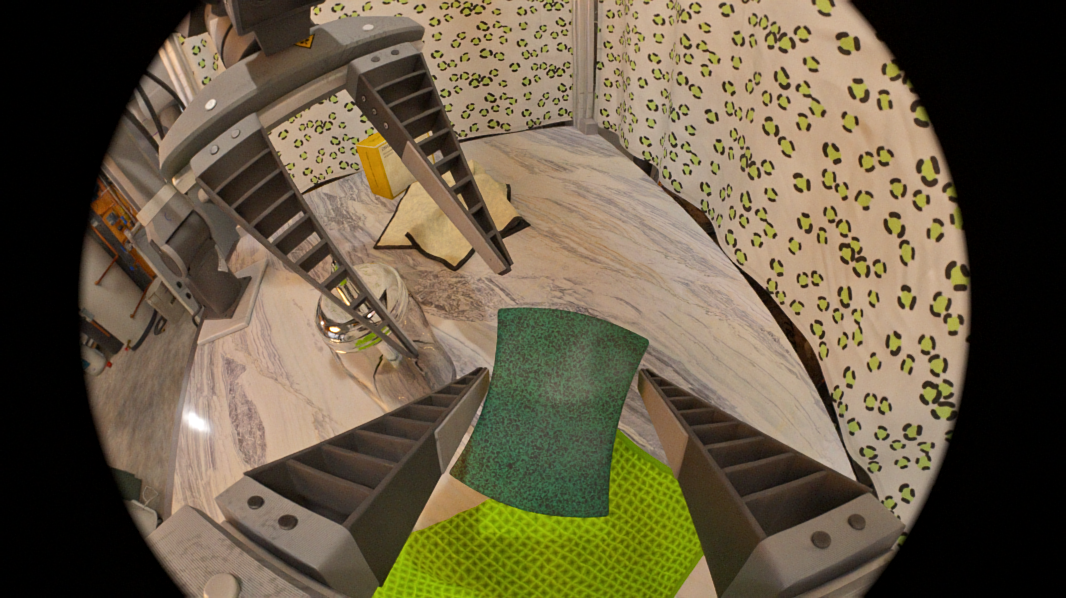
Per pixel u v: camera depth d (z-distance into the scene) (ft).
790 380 0.761
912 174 0.285
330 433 0.758
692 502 0.219
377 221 1.353
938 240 0.254
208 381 0.841
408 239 1.122
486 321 0.978
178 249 0.687
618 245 1.157
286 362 0.906
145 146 1.613
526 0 1.202
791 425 0.671
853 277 0.585
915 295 0.341
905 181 0.312
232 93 0.218
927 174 0.244
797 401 0.713
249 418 0.762
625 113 1.538
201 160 0.216
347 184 1.648
